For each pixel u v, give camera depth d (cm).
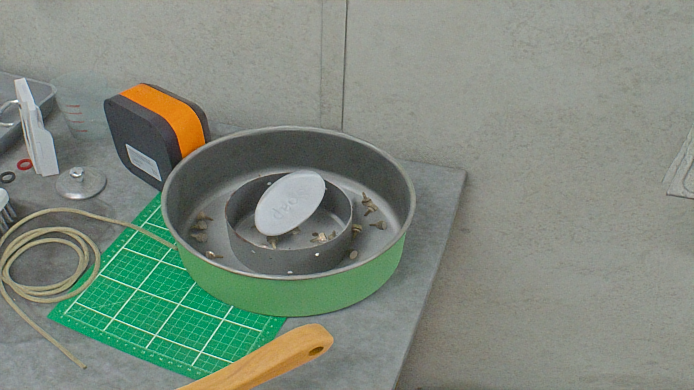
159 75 88.3
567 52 69.7
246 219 72.1
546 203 82.8
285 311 58.6
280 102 84.9
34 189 73.8
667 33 64.9
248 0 77.1
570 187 80.2
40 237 66.4
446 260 94.3
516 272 92.1
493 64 73.2
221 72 84.8
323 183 68.7
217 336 56.8
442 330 105.9
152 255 65.9
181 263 65.3
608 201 79.9
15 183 74.4
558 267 89.3
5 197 66.2
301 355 47.5
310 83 81.8
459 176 81.7
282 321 59.2
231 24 79.9
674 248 81.6
